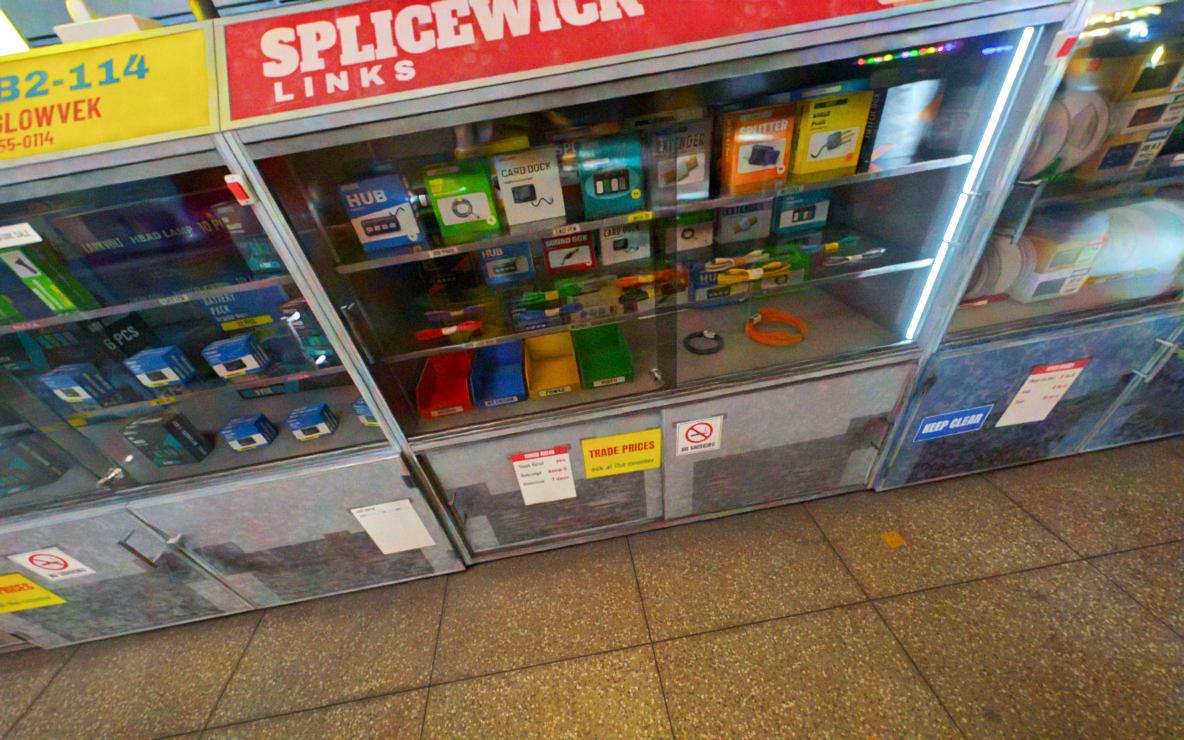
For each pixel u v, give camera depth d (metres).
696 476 1.103
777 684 0.920
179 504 0.907
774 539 1.202
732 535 1.231
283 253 0.647
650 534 1.272
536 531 1.187
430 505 1.018
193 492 0.898
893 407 1.037
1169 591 0.959
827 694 0.893
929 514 1.197
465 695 0.988
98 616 1.107
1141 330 0.950
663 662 0.986
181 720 1.031
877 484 1.194
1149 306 0.936
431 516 1.031
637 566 1.193
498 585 1.206
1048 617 0.951
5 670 1.206
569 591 1.161
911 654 0.930
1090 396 1.068
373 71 0.561
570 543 1.204
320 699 1.025
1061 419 1.110
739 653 0.979
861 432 1.079
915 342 0.940
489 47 0.564
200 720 1.025
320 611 1.218
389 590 1.242
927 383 0.962
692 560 1.185
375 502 0.978
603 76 0.566
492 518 1.129
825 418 1.031
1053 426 1.124
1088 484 1.204
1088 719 0.805
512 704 0.960
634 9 0.570
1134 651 0.879
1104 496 1.168
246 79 0.561
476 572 1.250
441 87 0.554
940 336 0.910
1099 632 0.915
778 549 1.175
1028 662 0.889
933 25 0.577
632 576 1.171
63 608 1.070
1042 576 1.023
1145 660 0.865
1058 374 1.002
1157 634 0.897
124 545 0.909
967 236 0.750
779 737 0.847
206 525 0.955
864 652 0.946
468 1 0.574
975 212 0.728
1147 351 0.994
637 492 1.139
